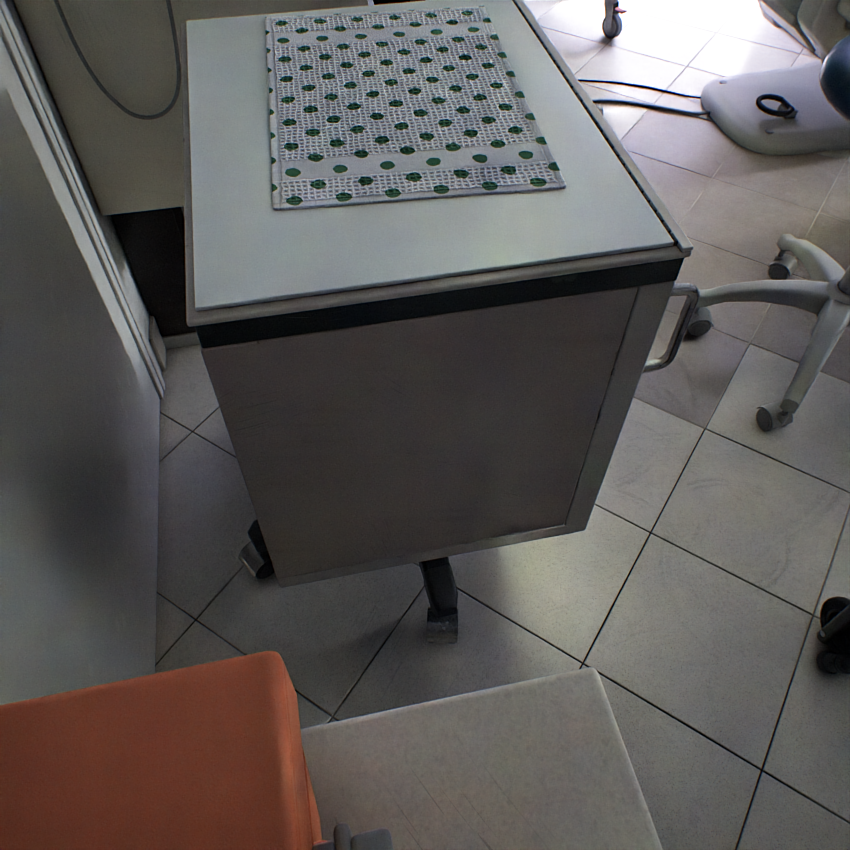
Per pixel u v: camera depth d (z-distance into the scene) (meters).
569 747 0.328
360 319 0.664
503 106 0.826
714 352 1.671
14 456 0.801
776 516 1.401
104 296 1.266
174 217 1.422
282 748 0.204
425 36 0.932
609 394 0.833
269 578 1.317
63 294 1.053
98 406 1.129
